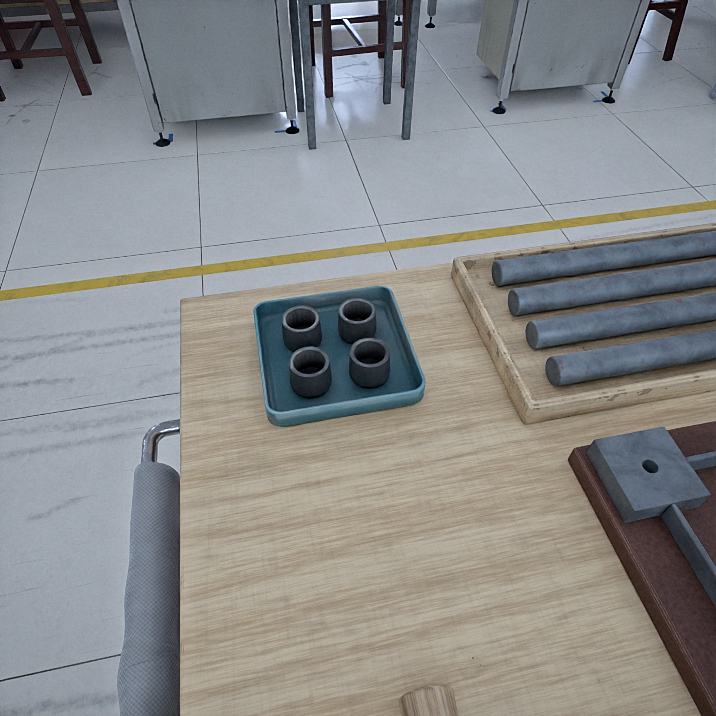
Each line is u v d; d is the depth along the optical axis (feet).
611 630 1.133
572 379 1.473
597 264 1.772
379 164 7.079
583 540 1.257
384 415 1.481
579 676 1.078
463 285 1.742
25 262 5.770
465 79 8.775
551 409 1.426
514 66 7.528
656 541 1.196
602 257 1.769
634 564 1.170
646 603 1.148
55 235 6.074
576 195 6.639
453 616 1.149
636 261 1.796
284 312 1.703
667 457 1.265
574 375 1.467
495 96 8.382
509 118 7.919
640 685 1.069
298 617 1.147
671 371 1.552
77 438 4.362
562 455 1.403
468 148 7.356
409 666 1.088
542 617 1.149
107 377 4.768
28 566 3.701
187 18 6.342
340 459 1.392
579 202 6.542
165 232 6.119
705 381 1.485
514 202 6.534
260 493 1.330
